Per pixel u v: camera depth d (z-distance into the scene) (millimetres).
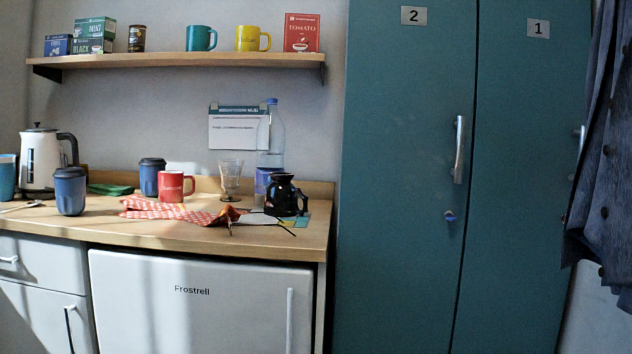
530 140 1026
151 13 1504
